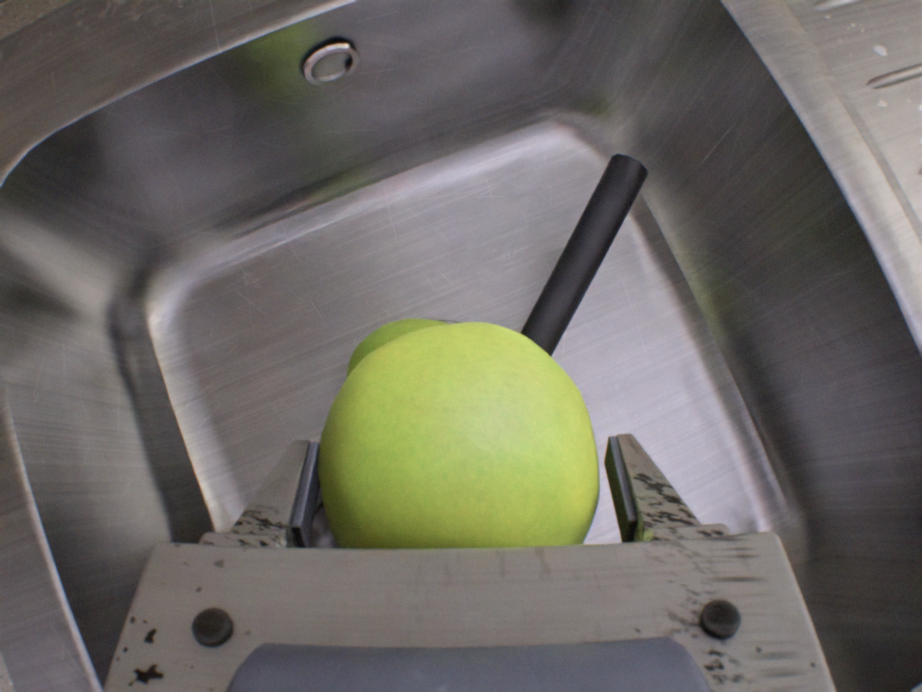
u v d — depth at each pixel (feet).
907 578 0.891
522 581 0.310
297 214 1.345
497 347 0.489
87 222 1.063
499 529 0.425
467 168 1.375
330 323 1.318
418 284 1.334
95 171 0.984
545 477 0.434
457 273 1.339
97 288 1.156
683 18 1.005
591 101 1.342
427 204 1.366
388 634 0.288
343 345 1.310
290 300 1.327
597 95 1.328
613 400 1.288
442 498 0.420
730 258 1.193
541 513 0.433
